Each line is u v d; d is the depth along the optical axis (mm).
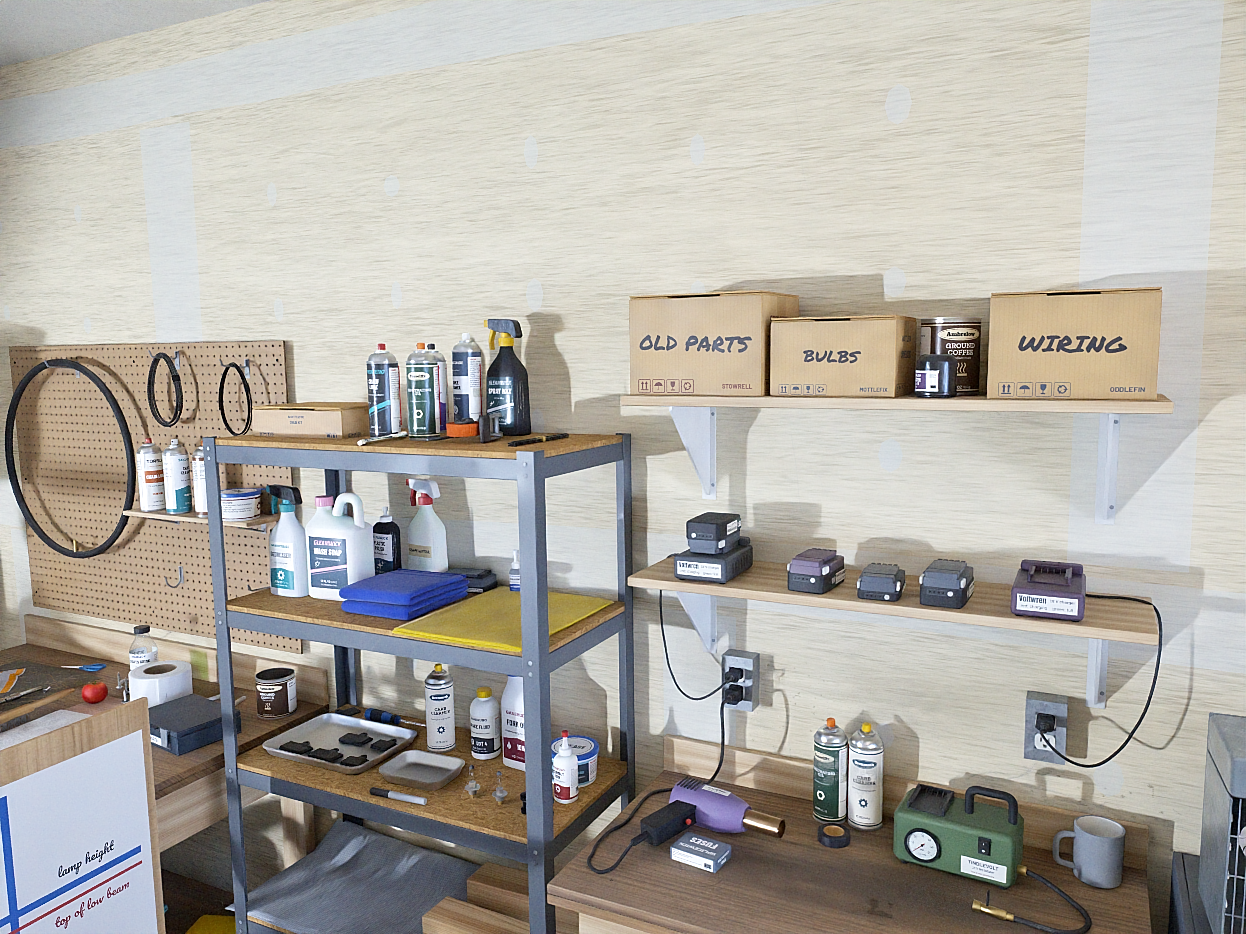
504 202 2150
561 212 2087
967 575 1615
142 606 2870
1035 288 1674
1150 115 1565
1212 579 1604
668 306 1745
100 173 2762
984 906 1556
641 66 1961
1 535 3204
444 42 2172
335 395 2451
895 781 1871
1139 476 1634
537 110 2084
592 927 1680
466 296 2228
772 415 1921
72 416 2916
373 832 2509
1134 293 1404
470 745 2254
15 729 2435
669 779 2062
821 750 1846
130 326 2781
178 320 2685
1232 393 1559
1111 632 1465
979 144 1688
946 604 1593
